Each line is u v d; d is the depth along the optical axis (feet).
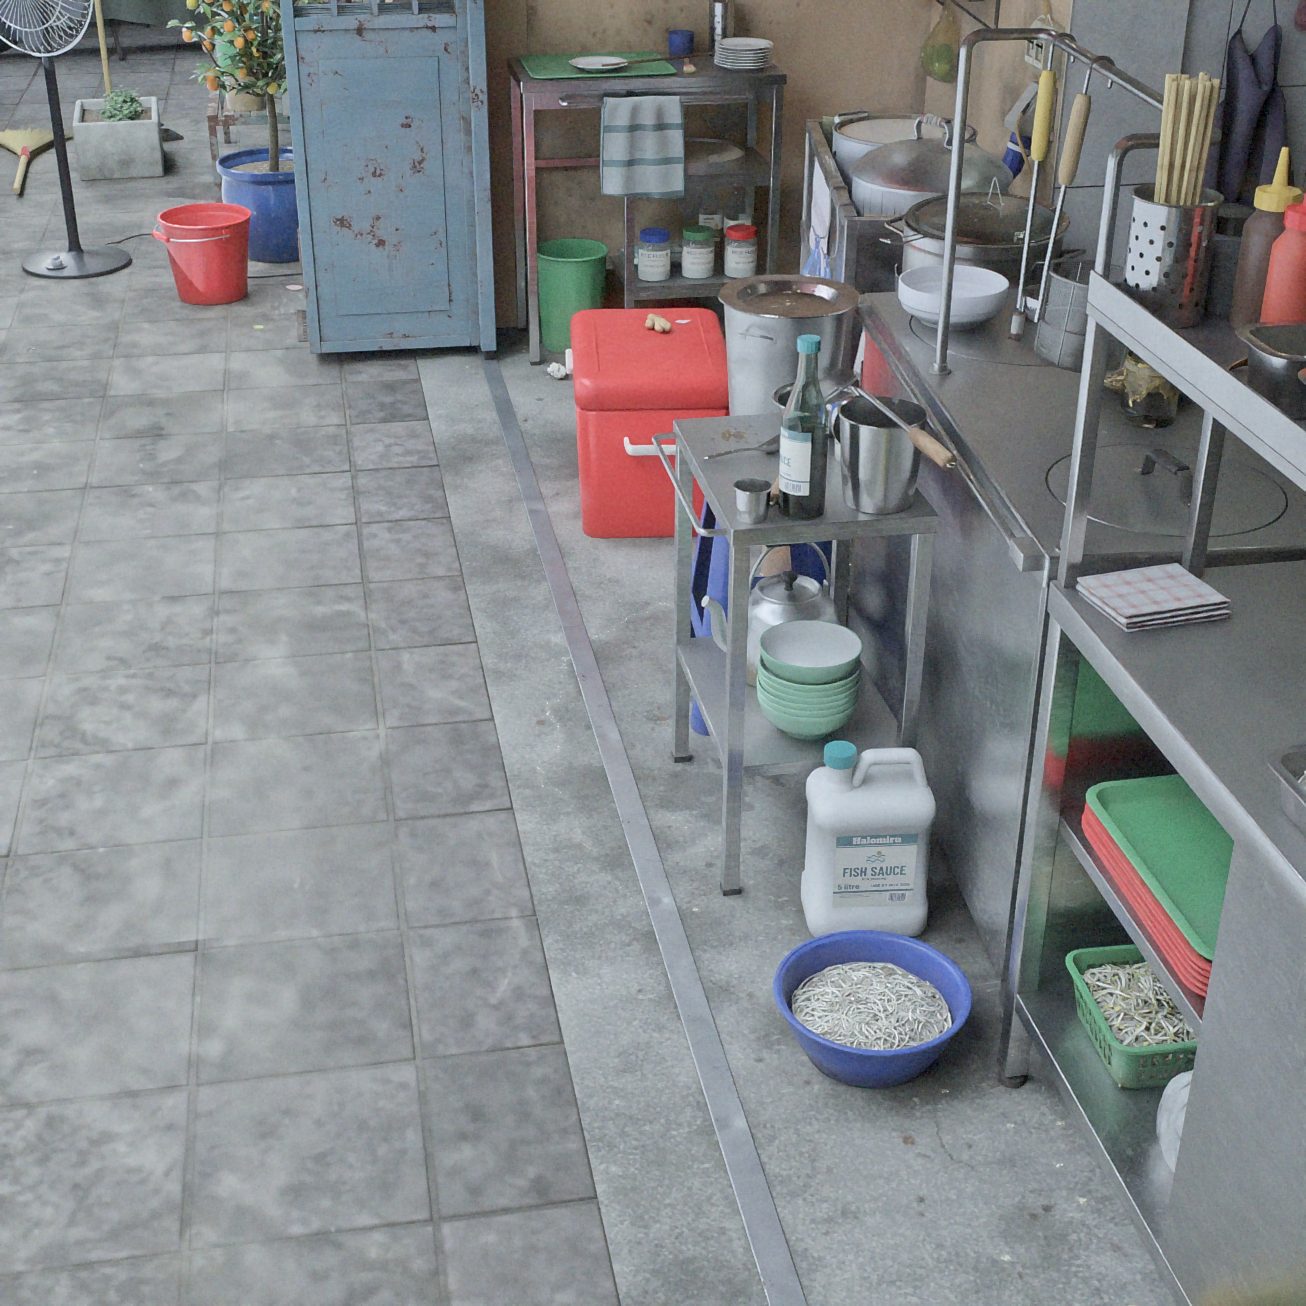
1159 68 14.064
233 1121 8.043
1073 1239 7.474
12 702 11.207
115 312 17.712
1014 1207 7.625
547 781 10.460
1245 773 5.968
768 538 8.591
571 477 14.278
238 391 15.879
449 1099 8.175
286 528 13.450
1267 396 5.663
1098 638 6.783
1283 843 5.620
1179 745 6.185
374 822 10.108
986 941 8.587
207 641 11.915
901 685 9.186
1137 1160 7.125
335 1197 7.647
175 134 23.808
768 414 9.823
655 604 12.397
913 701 9.168
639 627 12.105
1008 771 8.107
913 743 9.284
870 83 16.945
